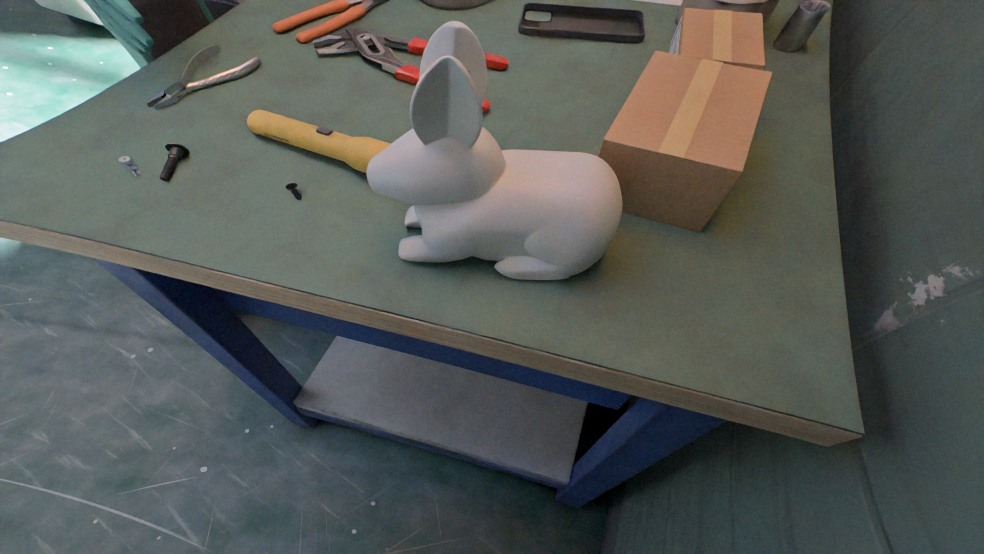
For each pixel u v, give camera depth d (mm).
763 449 491
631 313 378
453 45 280
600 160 354
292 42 614
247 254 406
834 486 380
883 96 508
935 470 312
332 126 514
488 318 372
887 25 575
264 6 667
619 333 367
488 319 372
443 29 276
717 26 559
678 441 520
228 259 402
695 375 347
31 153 473
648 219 441
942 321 334
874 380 370
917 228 384
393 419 960
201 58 575
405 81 564
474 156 311
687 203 409
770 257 416
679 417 463
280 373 899
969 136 382
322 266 400
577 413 975
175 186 453
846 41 654
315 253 408
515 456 922
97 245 417
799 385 345
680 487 677
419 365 1031
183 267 408
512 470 943
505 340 361
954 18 477
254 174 466
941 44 470
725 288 395
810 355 359
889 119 480
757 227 437
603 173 343
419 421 958
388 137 505
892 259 396
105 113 515
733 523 506
